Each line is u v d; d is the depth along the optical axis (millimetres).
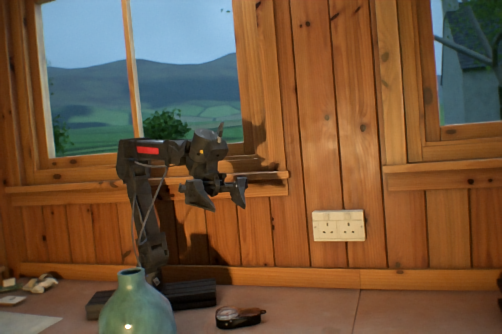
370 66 1205
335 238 1244
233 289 1338
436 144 1191
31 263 1636
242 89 1380
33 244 1647
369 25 1196
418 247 1207
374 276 1234
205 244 1415
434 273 1182
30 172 1645
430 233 1193
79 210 1562
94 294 1270
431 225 1191
